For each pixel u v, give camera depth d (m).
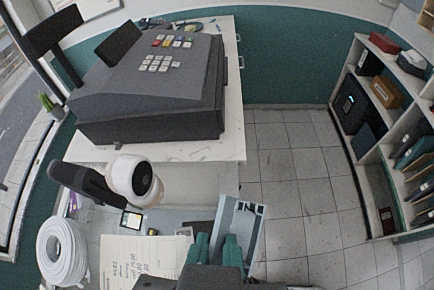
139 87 0.315
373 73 1.077
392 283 0.724
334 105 1.546
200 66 0.386
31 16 0.602
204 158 0.398
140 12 0.916
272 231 1.124
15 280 0.417
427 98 0.541
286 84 1.491
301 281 0.903
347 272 0.876
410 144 0.720
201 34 0.493
